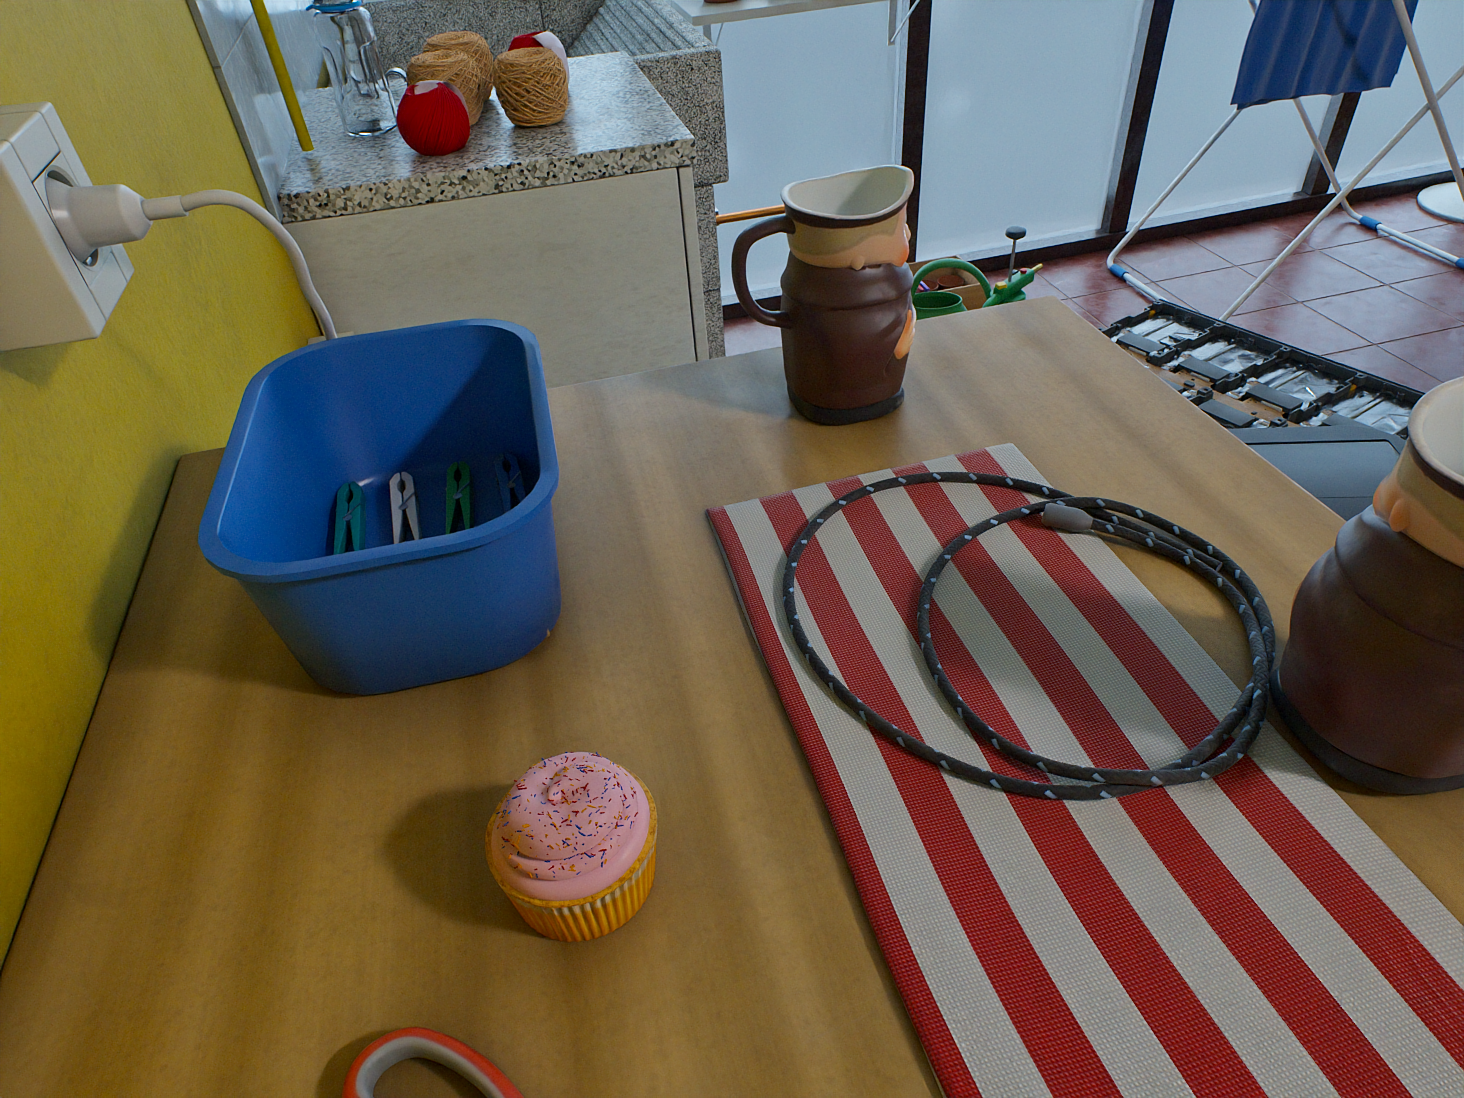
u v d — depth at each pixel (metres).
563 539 0.534
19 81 0.536
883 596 0.478
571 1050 0.322
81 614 0.470
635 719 0.430
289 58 1.313
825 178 0.576
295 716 0.445
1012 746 0.394
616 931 0.353
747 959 0.341
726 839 0.379
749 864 0.370
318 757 0.426
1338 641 0.354
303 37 1.471
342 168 1.106
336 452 0.559
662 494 0.561
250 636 0.490
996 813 0.378
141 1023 0.340
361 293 1.127
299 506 0.510
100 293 0.452
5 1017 0.346
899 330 0.567
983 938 0.339
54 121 0.448
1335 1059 0.304
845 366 0.569
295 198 1.051
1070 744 0.401
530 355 0.512
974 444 0.580
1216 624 0.452
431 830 0.392
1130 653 0.438
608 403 0.646
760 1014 0.327
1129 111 2.706
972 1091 0.301
